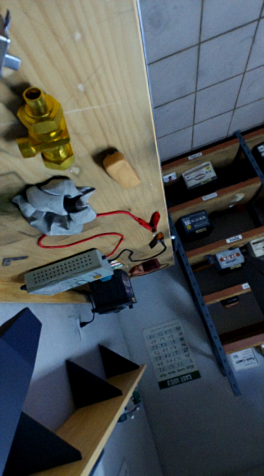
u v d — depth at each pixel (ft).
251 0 3.769
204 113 5.786
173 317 7.437
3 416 0.223
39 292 2.929
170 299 7.584
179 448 6.580
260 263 0.225
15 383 0.242
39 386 3.006
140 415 6.382
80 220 1.602
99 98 1.018
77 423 2.973
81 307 5.141
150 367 7.197
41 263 2.758
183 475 6.417
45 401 3.015
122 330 7.593
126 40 0.840
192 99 5.268
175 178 7.302
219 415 6.614
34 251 2.363
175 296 7.581
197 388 6.860
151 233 2.957
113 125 1.179
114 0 0.726
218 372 6.872
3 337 0.238
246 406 6.563
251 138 6.727
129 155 1.430
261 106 6.175
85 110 1.052
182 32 3.901
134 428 5.629
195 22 3.820
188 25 3.830
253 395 6.598
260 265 0.222
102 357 5.177
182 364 7.062
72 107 1.019
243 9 3.857
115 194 1.808
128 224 2.451
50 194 1.409
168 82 4.688
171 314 7.468
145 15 3.524
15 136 1.068
